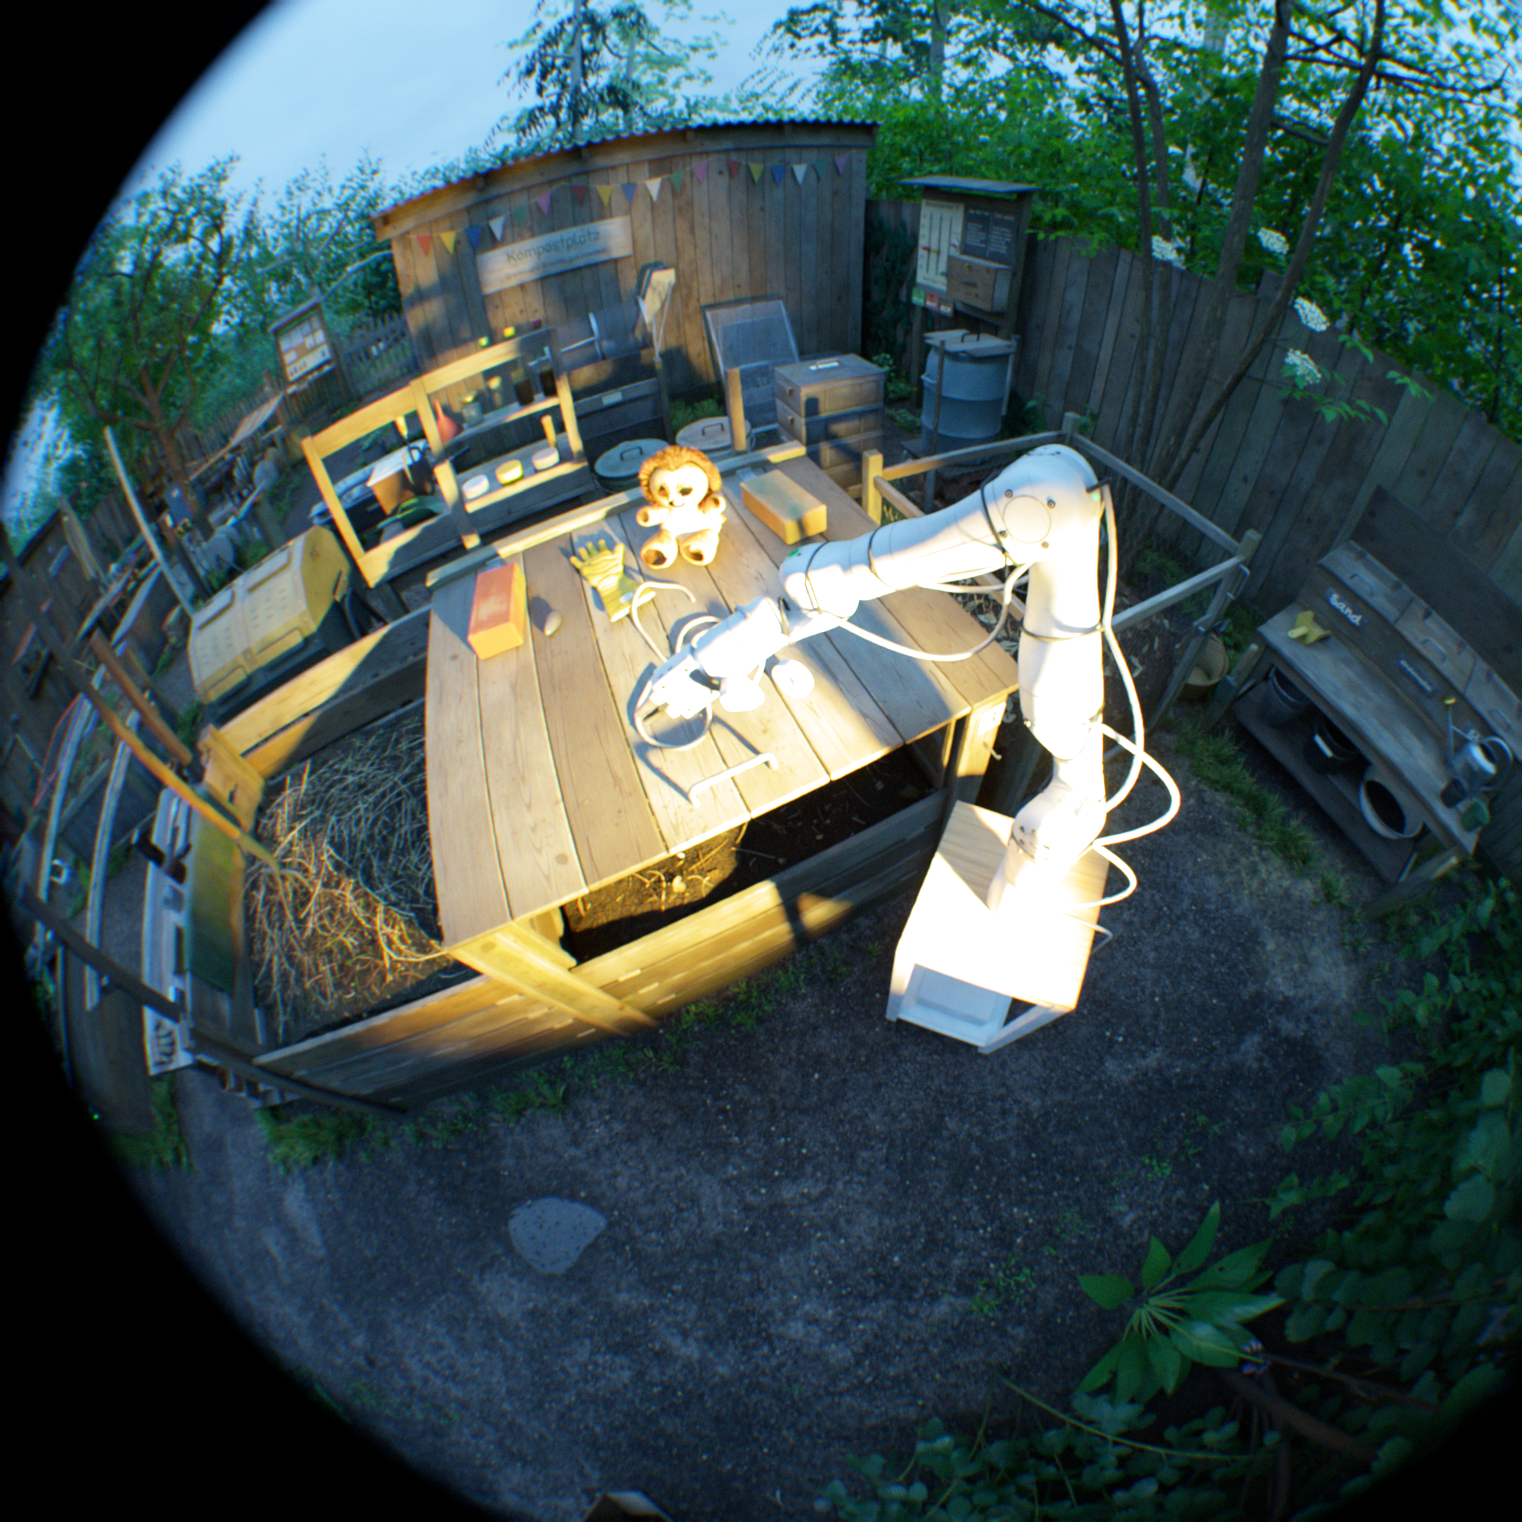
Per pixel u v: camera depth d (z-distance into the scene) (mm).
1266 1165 1125
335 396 5236
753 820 1419
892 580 608
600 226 2701
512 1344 563
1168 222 1722
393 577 1450
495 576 1116
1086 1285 813
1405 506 1623
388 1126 952
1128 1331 809
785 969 1576
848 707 1020
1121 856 1871
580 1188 1033
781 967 1579
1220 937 1667
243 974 648
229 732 900
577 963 1051
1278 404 2026
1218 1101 1299
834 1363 759
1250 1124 1231
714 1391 640
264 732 1008
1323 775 1898
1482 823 1181
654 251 3064
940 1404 671
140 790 1061
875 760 1533
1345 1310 643
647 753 928
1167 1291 889
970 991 1340
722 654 696
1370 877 1784
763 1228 1054
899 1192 1159
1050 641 573
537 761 895
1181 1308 836
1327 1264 622
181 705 1798
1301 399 1915
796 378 2191
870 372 2261
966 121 3241
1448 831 1271
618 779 890
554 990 970
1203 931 1684
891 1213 1115
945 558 547
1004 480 471
